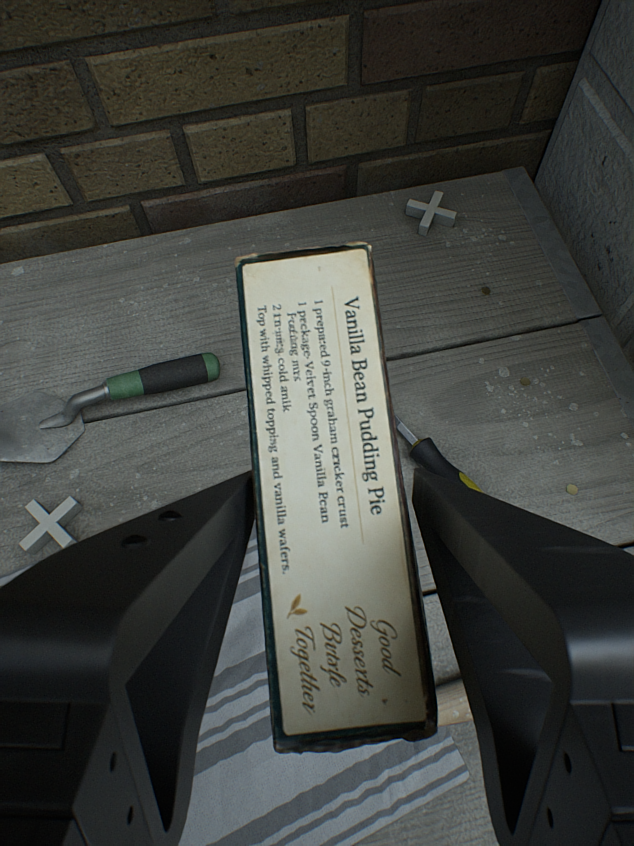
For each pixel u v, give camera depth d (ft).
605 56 1.642
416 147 1.969
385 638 0.396
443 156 2.013
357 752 1.250
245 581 1.420
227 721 1.283
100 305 1.812
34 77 1.486
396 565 0.403
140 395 1.596
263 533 0.411
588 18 1.663
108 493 1.536
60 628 0.229
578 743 0.213
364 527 0.409
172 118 1.684
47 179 1.752
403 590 0.400
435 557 0.412
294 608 0.401
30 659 0.225
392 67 1.673
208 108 1.668
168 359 1.716
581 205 1.915
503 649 0.346
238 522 0.417
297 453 0.421
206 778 1.237
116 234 2.002
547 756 0.243
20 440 1.545
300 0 1.464
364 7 1.522
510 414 1.603
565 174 1.968
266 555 0.408
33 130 1.609
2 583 1.434
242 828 1.195
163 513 0.346
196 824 1.200
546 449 1.554
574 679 0.218
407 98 1.779
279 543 0.410
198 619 0.367
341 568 0.406
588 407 1.605
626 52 1.555
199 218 2.021
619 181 1.701
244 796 1.219
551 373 1.656
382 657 0.394
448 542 0.377
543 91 1.862
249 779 1.230
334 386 0.428
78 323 1.784
